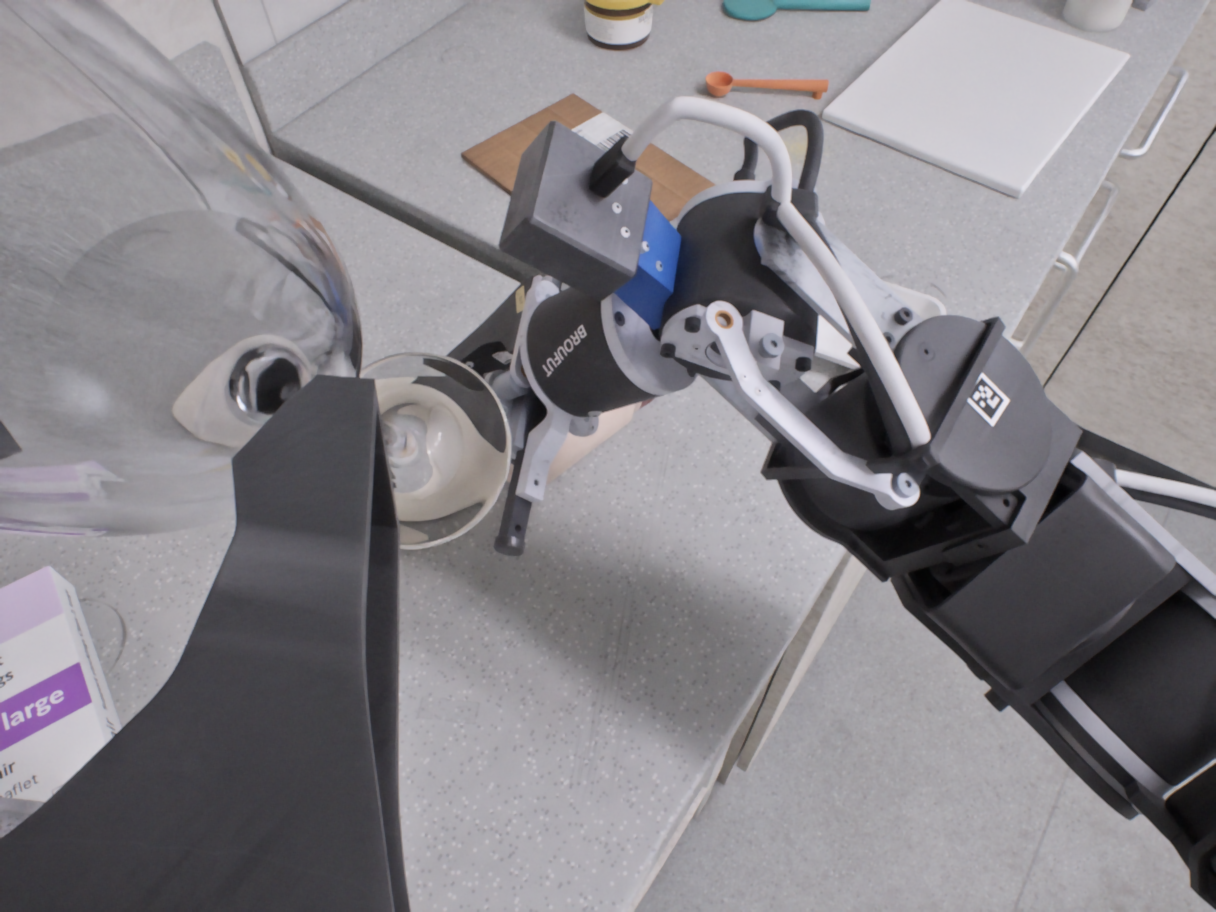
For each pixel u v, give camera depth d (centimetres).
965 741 133.8
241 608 7.6
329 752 6.4
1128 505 29.7
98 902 5.5
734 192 29.7
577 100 75.1
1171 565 28.2
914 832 126.4
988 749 133.1
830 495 31.7
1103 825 126.7
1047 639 29.1
